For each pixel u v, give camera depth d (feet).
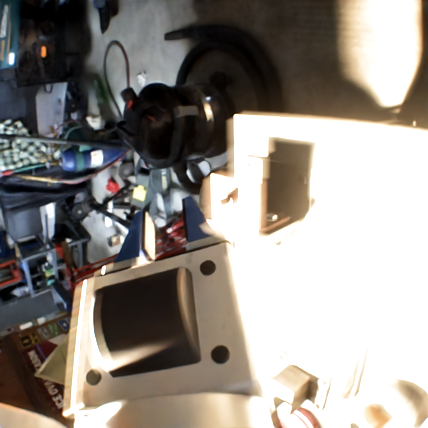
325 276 1.903
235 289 0.396
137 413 0.294
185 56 6.303
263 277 2.291
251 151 2.087
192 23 5.913
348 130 1.575
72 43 10.017
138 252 0.552
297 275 2.061
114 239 10.113
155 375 0.347
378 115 3.952
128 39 7.587
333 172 1.703
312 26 4.241
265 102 5.070
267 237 1.709
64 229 11.340
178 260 0.451
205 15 5.622
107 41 8.333
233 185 1.742
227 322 0.369
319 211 1.830
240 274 0.438
